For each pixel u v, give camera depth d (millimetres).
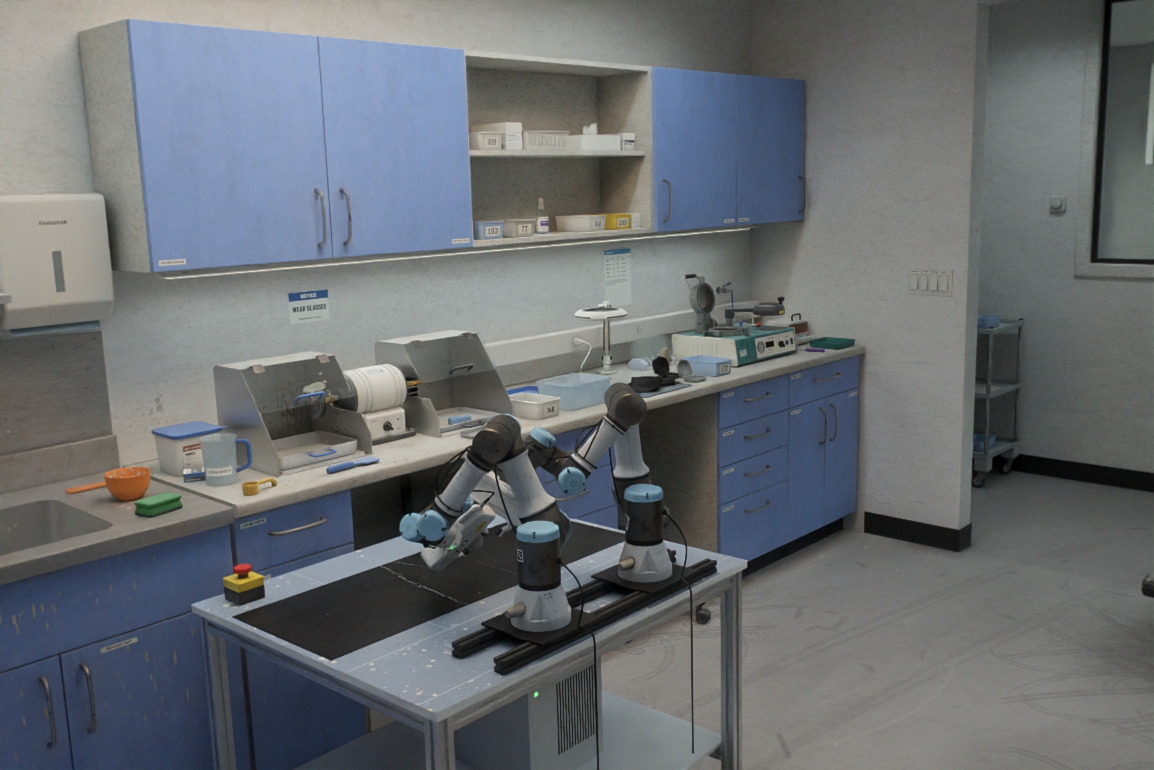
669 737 2868
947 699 3522
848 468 5092
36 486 2974
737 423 4383
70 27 2941
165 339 3227
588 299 4563
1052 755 3165
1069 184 5758
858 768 3127
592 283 4571
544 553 2247
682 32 4834
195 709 2726
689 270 5048
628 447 2611
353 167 3281
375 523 3829
